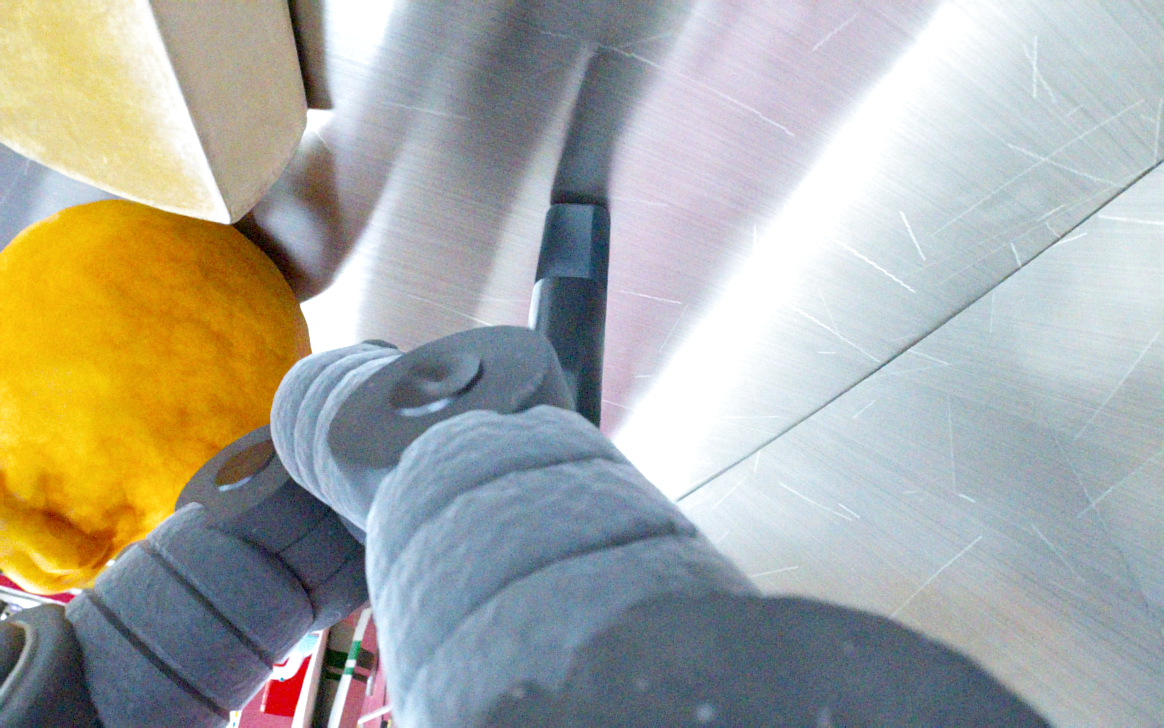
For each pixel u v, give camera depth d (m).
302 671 1.636
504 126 0.091
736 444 0.184
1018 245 0.104
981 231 0.102
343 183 0.102
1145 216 0.084
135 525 0.085
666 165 0.097
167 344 0.081
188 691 0.054
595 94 0.086
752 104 0.085
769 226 0.107
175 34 0.051
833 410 0.156
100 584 0.055
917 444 0.125
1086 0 0.064
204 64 0.058
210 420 0.087
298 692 1.599
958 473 0.112
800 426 0.169
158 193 0.068
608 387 0.159
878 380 0.143
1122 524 0.078
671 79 0.083
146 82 0.054
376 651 2.707
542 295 0.088
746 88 0.083
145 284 0.080
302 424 0.055
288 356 0.102
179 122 0.058
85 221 0.080
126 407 0.076
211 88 0.060
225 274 0.093
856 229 0.105
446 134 0.093
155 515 0.087
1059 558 0.086
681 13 0.074
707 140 0.092
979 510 0.105
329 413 0.052
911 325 0.128
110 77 0.053
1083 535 0.083
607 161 0.097
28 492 0.069
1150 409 0.078
